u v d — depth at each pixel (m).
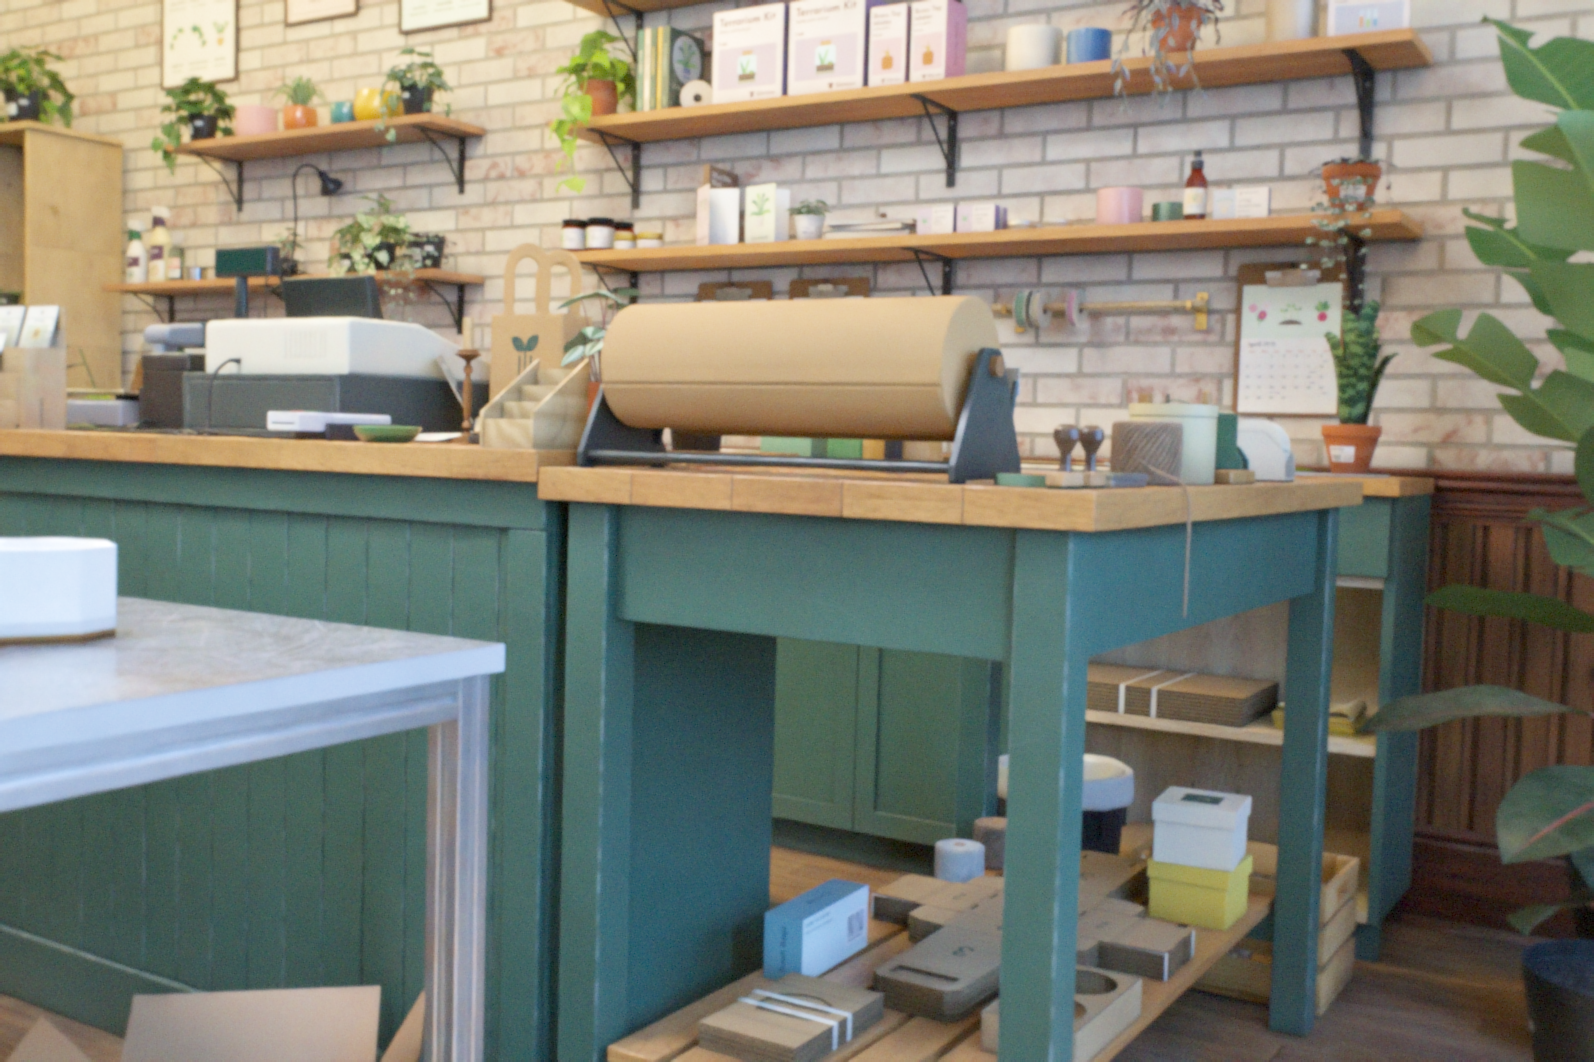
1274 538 2.222
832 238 3.551
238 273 2.463
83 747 1.133
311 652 1.418
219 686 1.222
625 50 4.106
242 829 2.192
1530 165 2.226
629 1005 2.067
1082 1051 1.817
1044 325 3.413
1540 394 2.388
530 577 1.876
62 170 5.011
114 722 1.143
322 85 4.729
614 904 1.858
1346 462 2.899
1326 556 2.437
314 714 1.320
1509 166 2.984
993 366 1.623
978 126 3.572
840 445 2.204
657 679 2.080
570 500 1.810
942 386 1.590
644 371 1.788
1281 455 2.163
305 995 2.012
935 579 1.602
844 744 3.383
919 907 2.295
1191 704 3.004
